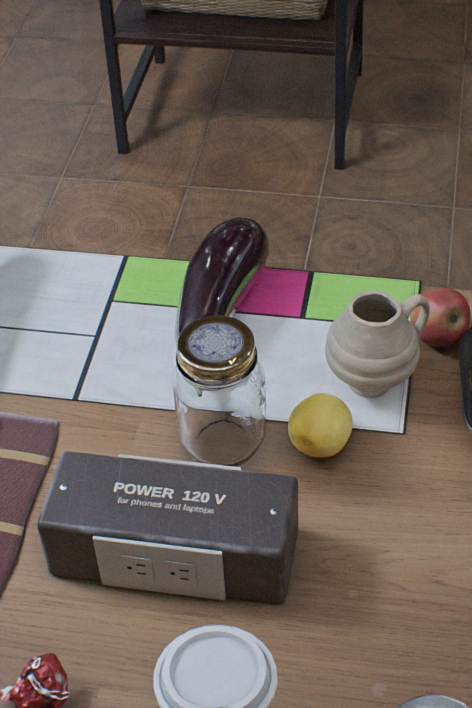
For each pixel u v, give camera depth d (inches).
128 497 44.09
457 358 52.44
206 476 44.61
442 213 116.51
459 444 49.14
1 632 43.93
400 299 55.04
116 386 52.11
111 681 42.38
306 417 47.47
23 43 141.26
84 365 53.04
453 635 43.03
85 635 43.73
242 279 53.40
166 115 129.58
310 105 129.76
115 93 120.07
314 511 47.17
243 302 55.34
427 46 137.13
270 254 113.41
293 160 123.17
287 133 126.41
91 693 42.07
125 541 42.94
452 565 45.12
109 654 43.14
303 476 48.39
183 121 128.68
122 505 43.85
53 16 145.24
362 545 45.96
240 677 37.00
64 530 43.37
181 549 42.63
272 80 133.37
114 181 122.16
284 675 42.26
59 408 51.44
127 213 118.46
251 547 42.37
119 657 43.04
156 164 123.68
